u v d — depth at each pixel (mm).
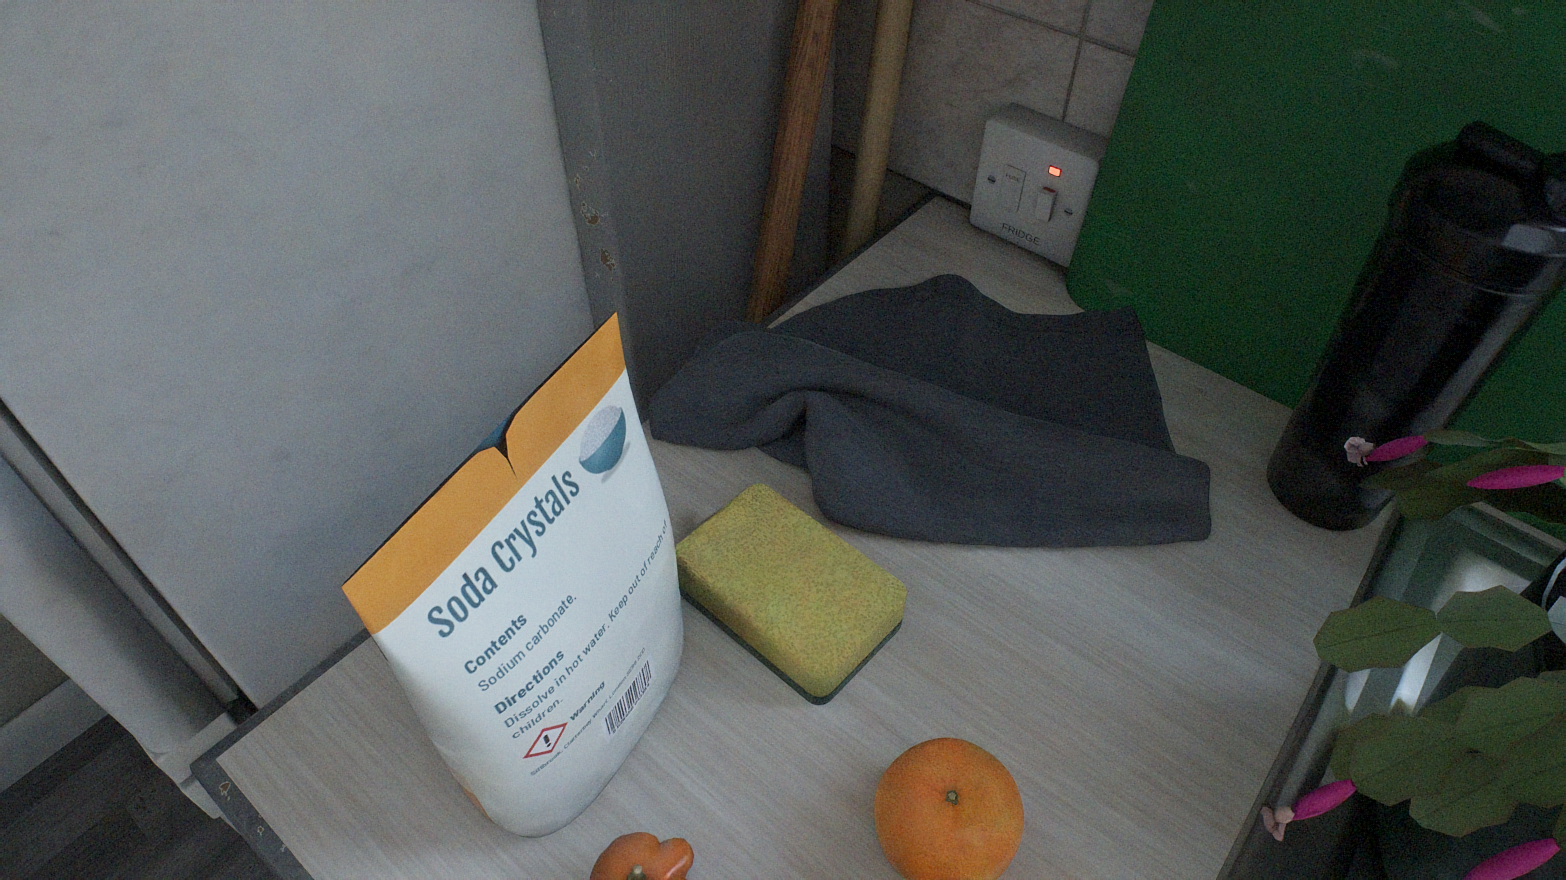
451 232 522
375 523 583
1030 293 670
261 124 410
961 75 675
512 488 316
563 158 560
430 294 531
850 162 803
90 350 397
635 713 416
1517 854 254
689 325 676
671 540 403
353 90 436
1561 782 250
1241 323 589
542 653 333
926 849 370
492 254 553
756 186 658
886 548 520
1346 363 466
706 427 562
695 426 561
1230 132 539
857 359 565
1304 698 461
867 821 419
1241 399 602
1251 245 562
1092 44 600
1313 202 528
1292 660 475
